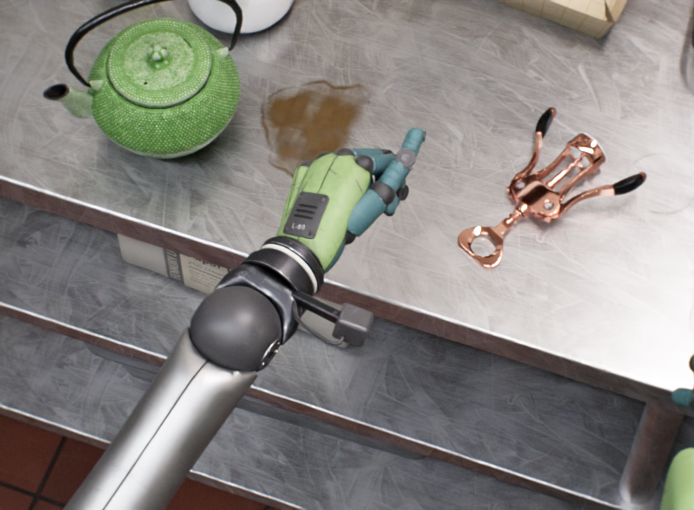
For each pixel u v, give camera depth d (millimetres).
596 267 1737
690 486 1000
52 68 1854
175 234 1759
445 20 1883
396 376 2090
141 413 1437
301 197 1522
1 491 2641
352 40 1871
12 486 2645
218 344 1434
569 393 2078
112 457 1431
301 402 2074
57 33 1876
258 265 1482
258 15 1846
